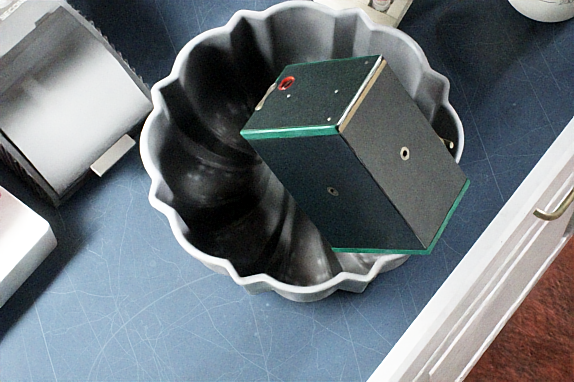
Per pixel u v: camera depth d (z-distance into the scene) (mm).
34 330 1166
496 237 1194
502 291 1641
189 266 1187
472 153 1226
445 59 1264
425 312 1168
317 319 1167
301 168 1051
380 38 1177
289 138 1026
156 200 1109
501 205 1206
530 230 1511
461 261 1186
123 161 1228
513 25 1278
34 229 1158
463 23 1279
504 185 1214
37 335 1165
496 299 1638
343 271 1180
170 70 1263
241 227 1195
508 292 1708
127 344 1160
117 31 1280
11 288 1167
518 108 1244
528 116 1240
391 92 1025
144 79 1260
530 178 1216
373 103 1011
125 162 1227
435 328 1167
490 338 1878
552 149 1227
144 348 1159
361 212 1056
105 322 1168
